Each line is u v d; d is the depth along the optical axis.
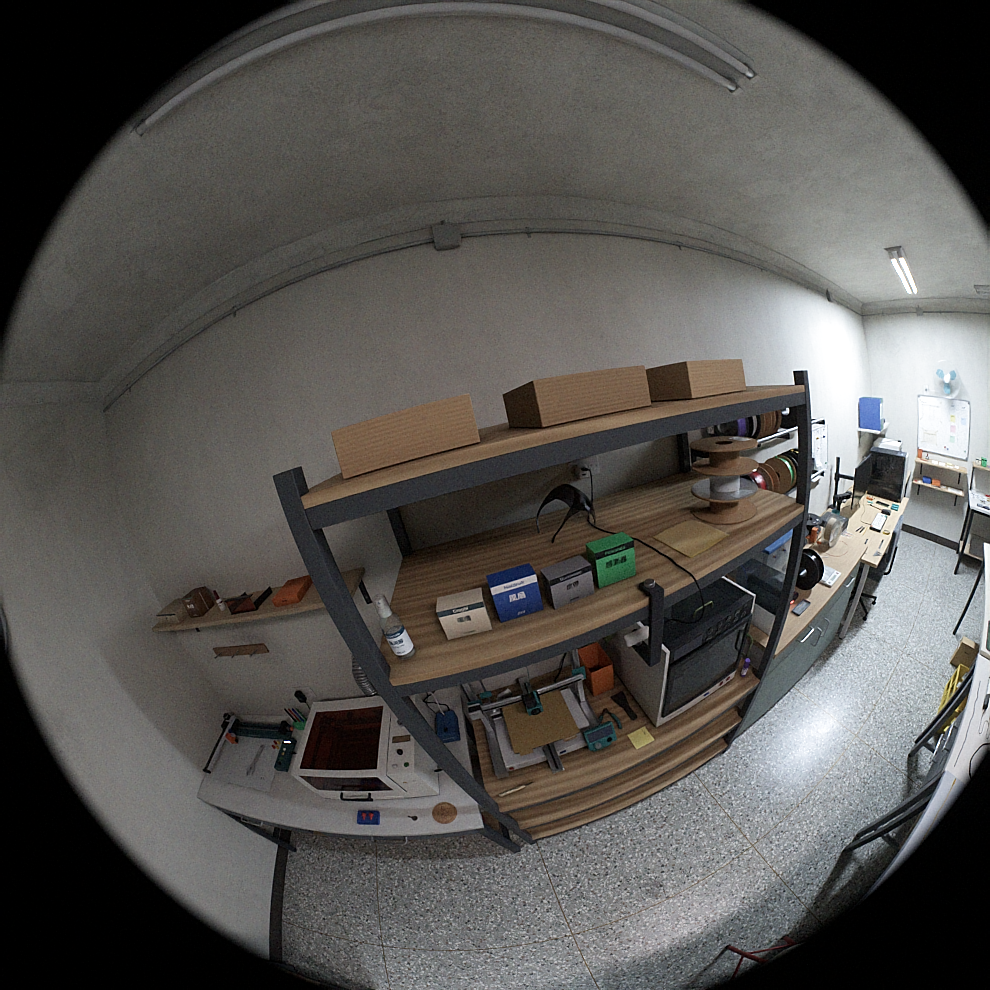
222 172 0.196
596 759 0.772
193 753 0.483
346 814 0.550
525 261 0.892
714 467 0.721
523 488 1.060
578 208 0.849
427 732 0.480
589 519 0.943
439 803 0.647
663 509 0.877
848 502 1.649
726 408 0.479
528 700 0.848
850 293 1.354
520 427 0.586
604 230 0.919
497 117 0.378
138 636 0.522
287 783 0.615
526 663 0.485
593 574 0.602
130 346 0.454
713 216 0.856
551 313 0.955
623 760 0.738
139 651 0.491
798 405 0.578
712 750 0.989
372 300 0.810
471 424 0.426
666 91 0.234
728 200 0.699
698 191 0.687
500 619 0.548
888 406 1.642
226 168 0.194
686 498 0.910
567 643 0.496
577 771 0.741
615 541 0.592
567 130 0.442
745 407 0.492
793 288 1.223
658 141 0.450
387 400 0.896
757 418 1.005
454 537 1.038
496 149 0.509
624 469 1.139
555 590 0.548
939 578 0.814
